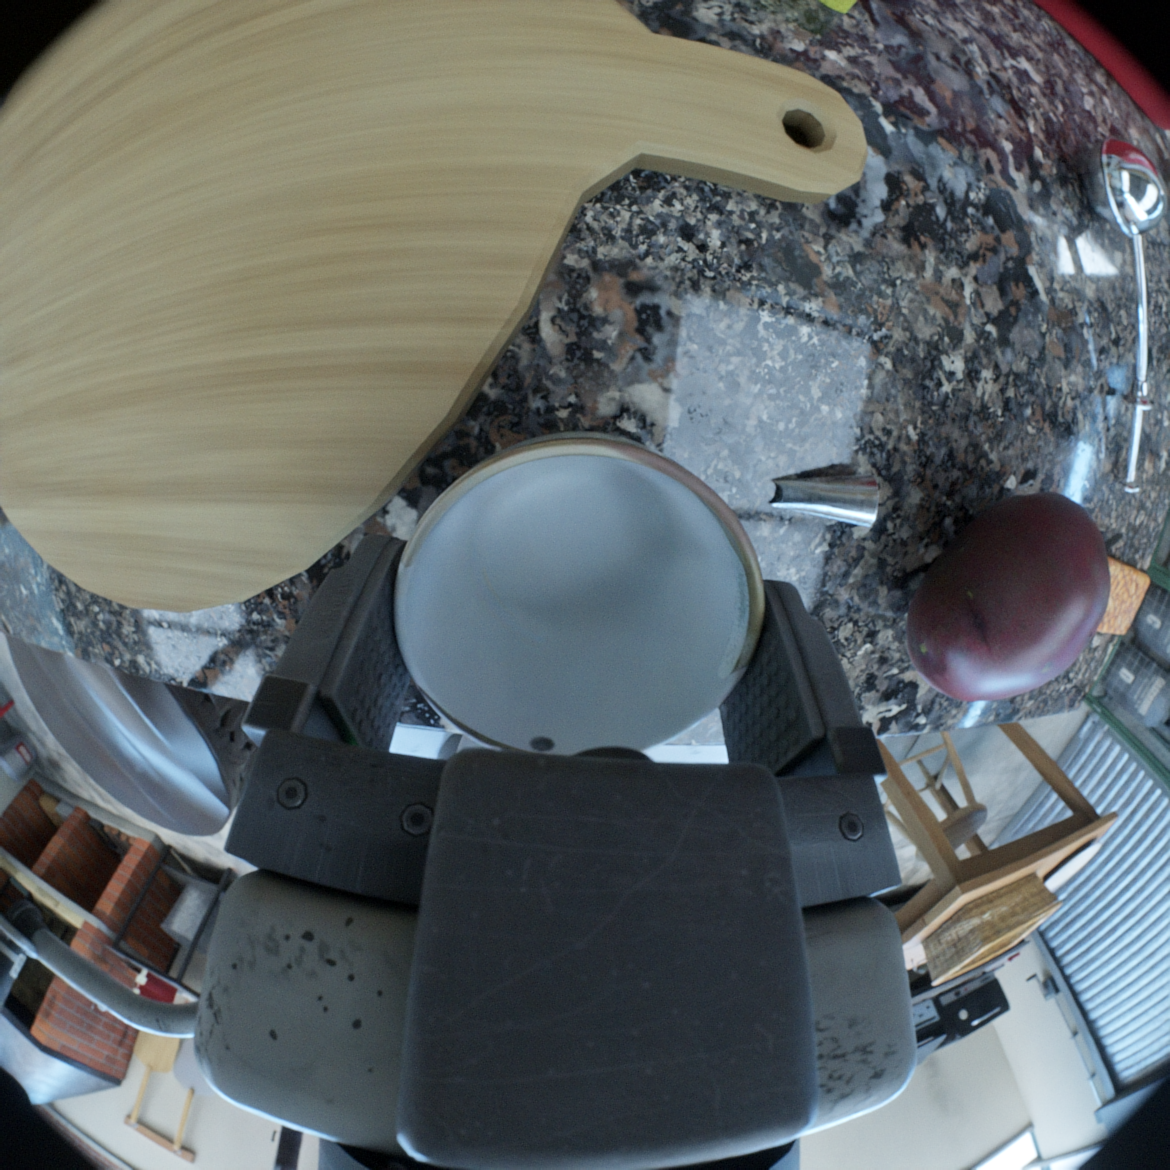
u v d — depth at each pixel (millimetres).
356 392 110
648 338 121
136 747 789
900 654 176
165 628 158
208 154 70
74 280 77
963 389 126
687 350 123
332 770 53
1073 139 64
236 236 85
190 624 158
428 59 68
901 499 144
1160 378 110
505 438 133
